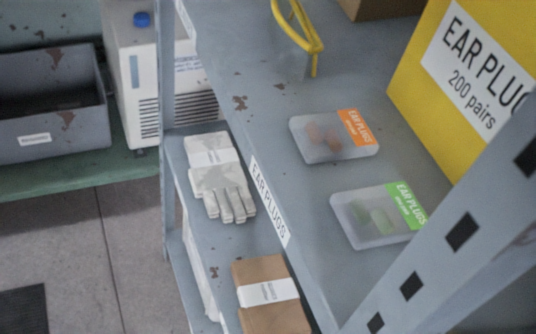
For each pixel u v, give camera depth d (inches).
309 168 17.55
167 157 38.89
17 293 53.22
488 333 14.02
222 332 45.88
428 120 17.73
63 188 50.97
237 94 19.80
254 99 19.64
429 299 9.30
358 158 17.86
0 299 52.79
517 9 13.35
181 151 37.97
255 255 32.62
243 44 21.71
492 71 14.52
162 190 45.07
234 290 31.11
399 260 10.00
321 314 14.92
